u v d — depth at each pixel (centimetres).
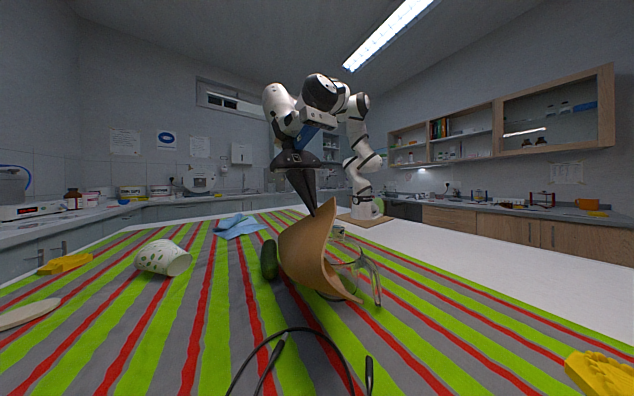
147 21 146.0
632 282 31.3
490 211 123.0
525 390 15.6
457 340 20.5
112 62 151.9
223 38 164.3
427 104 212.9
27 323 23.9
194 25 150.3
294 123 31.5
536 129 137.1
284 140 34.7
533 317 23.7
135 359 18.8
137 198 145.0
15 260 49.4
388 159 242.7
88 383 16.6
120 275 36.1
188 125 186.8
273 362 18.2
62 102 125.5
